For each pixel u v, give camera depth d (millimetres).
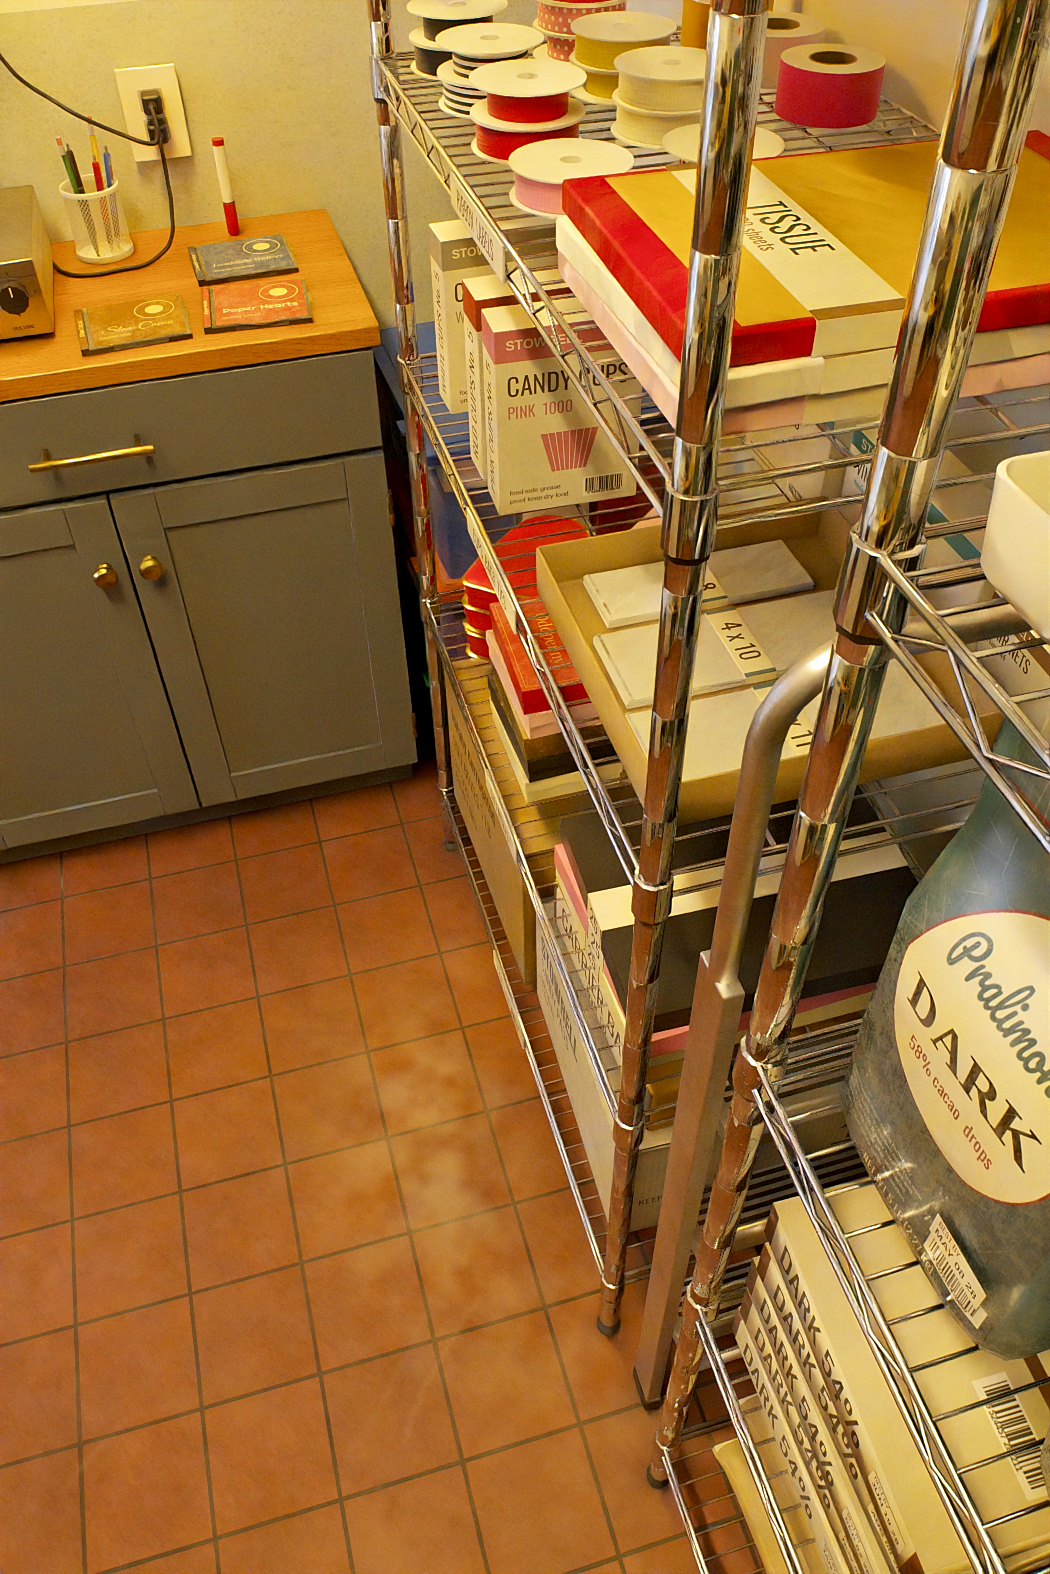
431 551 1703
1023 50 343
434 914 2064
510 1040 1889
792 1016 714
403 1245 1663
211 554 1764
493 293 1165
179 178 1790
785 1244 837
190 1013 1930
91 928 2050
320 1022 1916
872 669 513
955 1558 695
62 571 1715
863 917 1227
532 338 1122
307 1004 1939
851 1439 775
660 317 687
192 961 2001
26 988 1966
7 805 1983
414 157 1864
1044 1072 511
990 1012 538
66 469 1602
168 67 1674
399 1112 1804
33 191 1665
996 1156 544
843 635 506
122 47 1653
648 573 1160
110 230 1710
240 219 1844
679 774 825
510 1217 1689
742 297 683
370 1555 1403
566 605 1065
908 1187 640
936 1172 600
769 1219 863
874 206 776
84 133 1713
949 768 1355
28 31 1609
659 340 706
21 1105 1818
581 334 1131
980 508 1041
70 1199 1713
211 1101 1820
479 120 1011
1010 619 671
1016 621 672
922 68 1130
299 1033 1902
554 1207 1698
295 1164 1748
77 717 1900
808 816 586
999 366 722
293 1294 1617
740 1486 1252
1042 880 529
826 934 1213
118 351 1543
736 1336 1005
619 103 1039
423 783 2281
